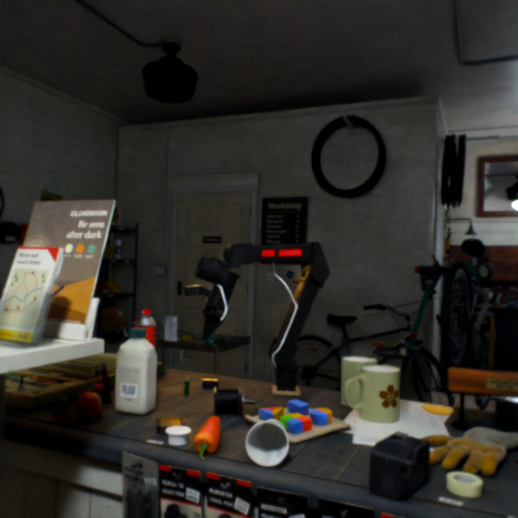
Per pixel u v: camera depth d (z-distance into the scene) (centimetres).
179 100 381.3
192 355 538.2
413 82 446.2
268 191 506.4
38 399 121.4
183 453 96.6
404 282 451.4
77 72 450.9
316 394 147.0
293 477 87.2
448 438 103.3
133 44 389.7
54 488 111.4
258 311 507.9
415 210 449.0
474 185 621.8
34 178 477.2
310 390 151.7
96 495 106.8
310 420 109.4
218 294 140.1
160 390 145.0
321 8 326.5
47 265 82.8
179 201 548.5
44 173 488.0
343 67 419.1
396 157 456.7
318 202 485.3
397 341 452.7
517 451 104.5
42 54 414.5
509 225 600.8
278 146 503.2
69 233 97.9
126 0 325.2
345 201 474.7
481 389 117.8
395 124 457.7
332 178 480.2
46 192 490.6
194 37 374.1
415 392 445.5
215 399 122.2
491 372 117.6
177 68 362.6
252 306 508.5
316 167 467.6
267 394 144.9
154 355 122.9
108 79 465.3
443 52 384.3
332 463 94.3
